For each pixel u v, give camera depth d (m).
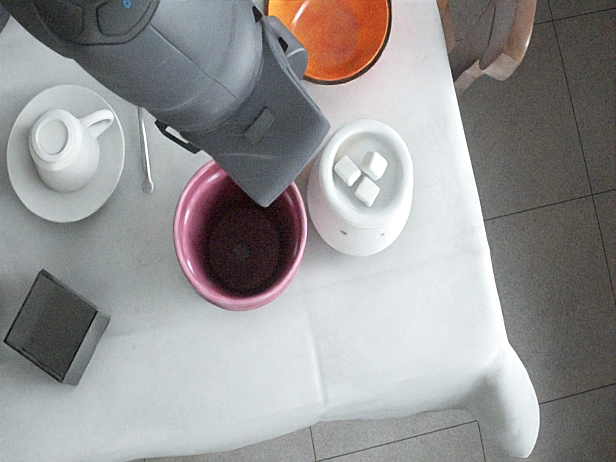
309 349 1.062
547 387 1.815
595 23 1.936
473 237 1.088
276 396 1.053
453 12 1.928
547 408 1.808
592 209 1.873
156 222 1.079
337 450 1.783
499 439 1.261
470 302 1.076
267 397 1.052
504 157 1.884
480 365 1.077
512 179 1.877
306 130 0.568
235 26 0.533
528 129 1.895
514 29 1.054
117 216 1.078
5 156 1.085
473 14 1.929
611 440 1.802
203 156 1.093
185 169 1.089
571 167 1.885
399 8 1.129
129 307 1.063
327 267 1.078
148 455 1.157
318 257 1.079
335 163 0.968
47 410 1.041
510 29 1.056
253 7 0.561
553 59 1.920
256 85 0.568
